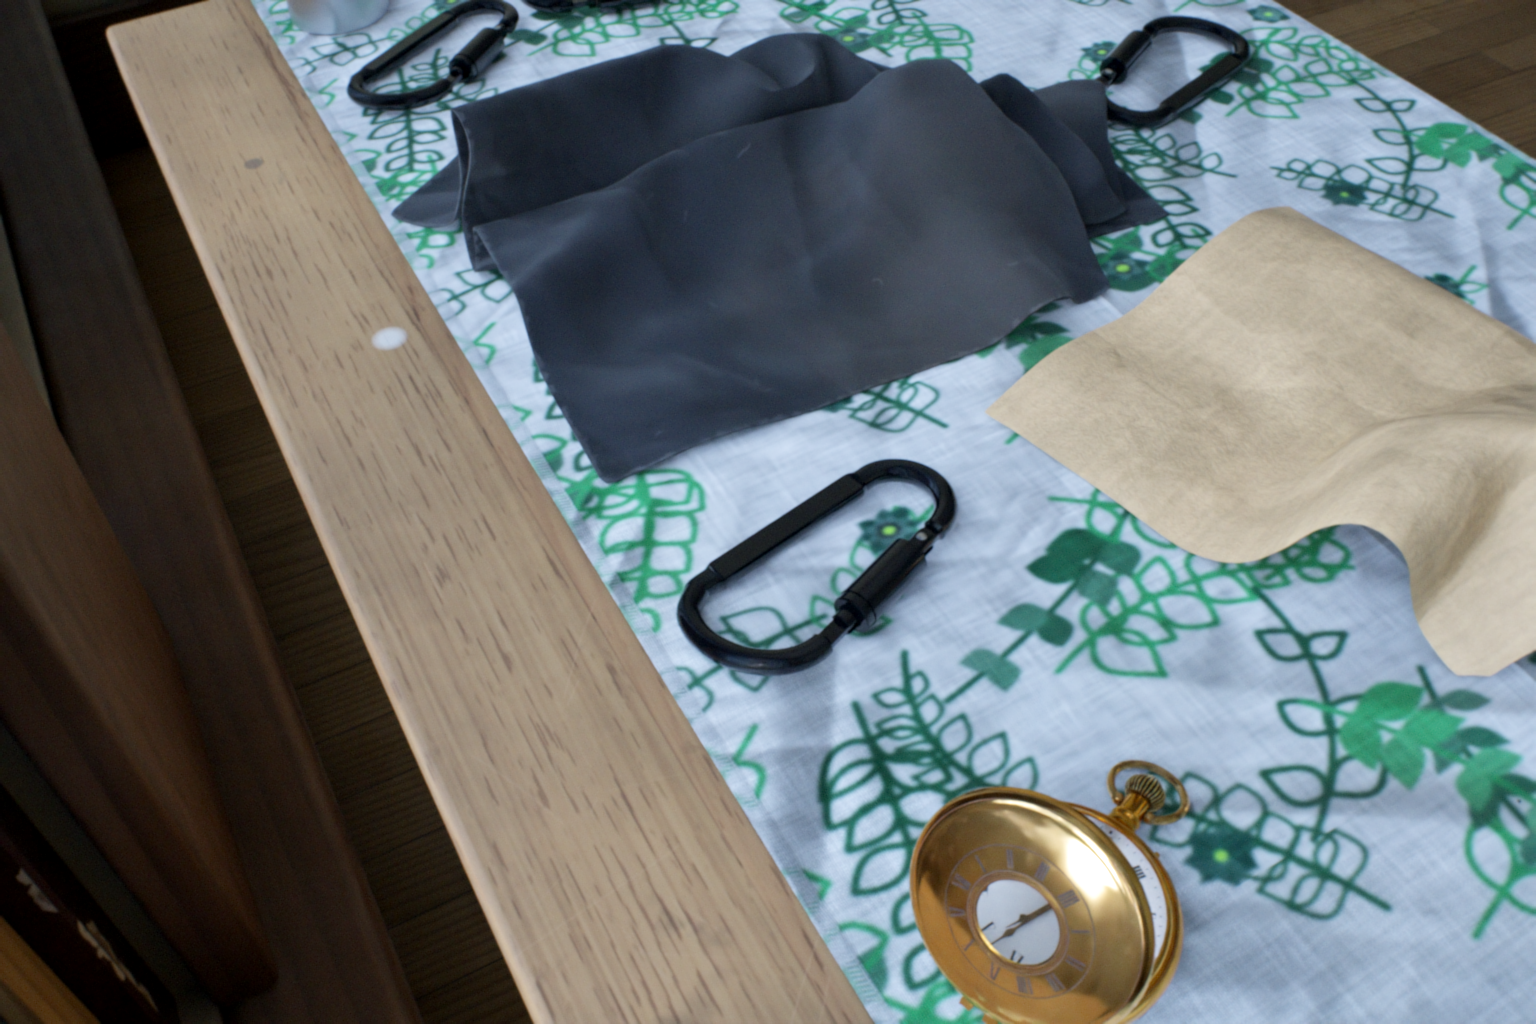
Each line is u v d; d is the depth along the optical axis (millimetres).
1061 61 497
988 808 241
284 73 503
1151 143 460
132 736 312
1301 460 356
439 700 312
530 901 278
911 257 403
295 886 412
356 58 507
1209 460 353
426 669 318
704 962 269
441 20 513
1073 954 235
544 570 338
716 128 426
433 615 329
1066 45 504
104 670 310
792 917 275
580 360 387
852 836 286
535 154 418
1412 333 384
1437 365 380
